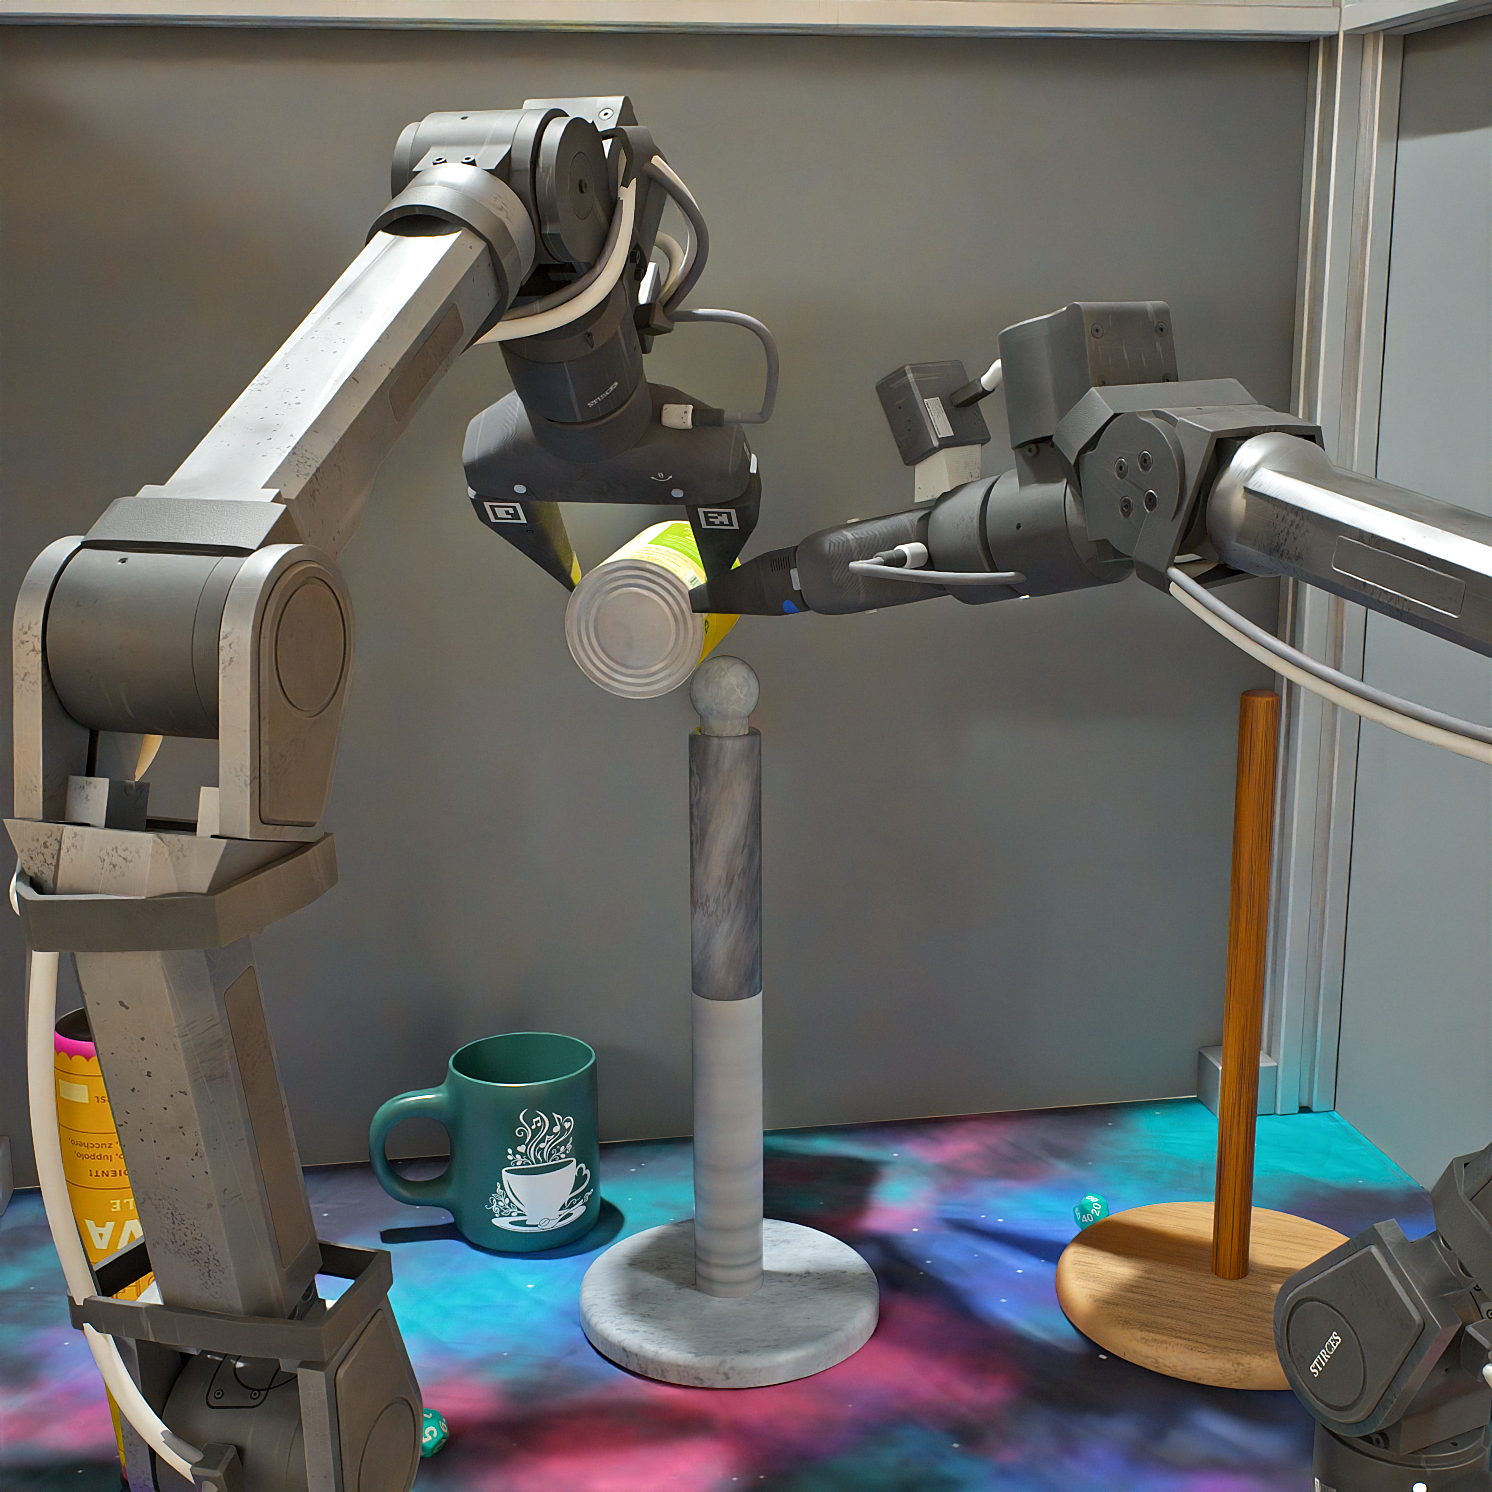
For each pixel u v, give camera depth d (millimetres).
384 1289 665
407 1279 1085
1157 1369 980
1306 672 715
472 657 1173
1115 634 1239
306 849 603
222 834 576
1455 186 1100
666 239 906
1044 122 1161
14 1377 991
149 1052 596
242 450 629
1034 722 1242
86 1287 648
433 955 1210
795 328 1163
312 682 597
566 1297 1065
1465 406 1100
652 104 1122
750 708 966
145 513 606
